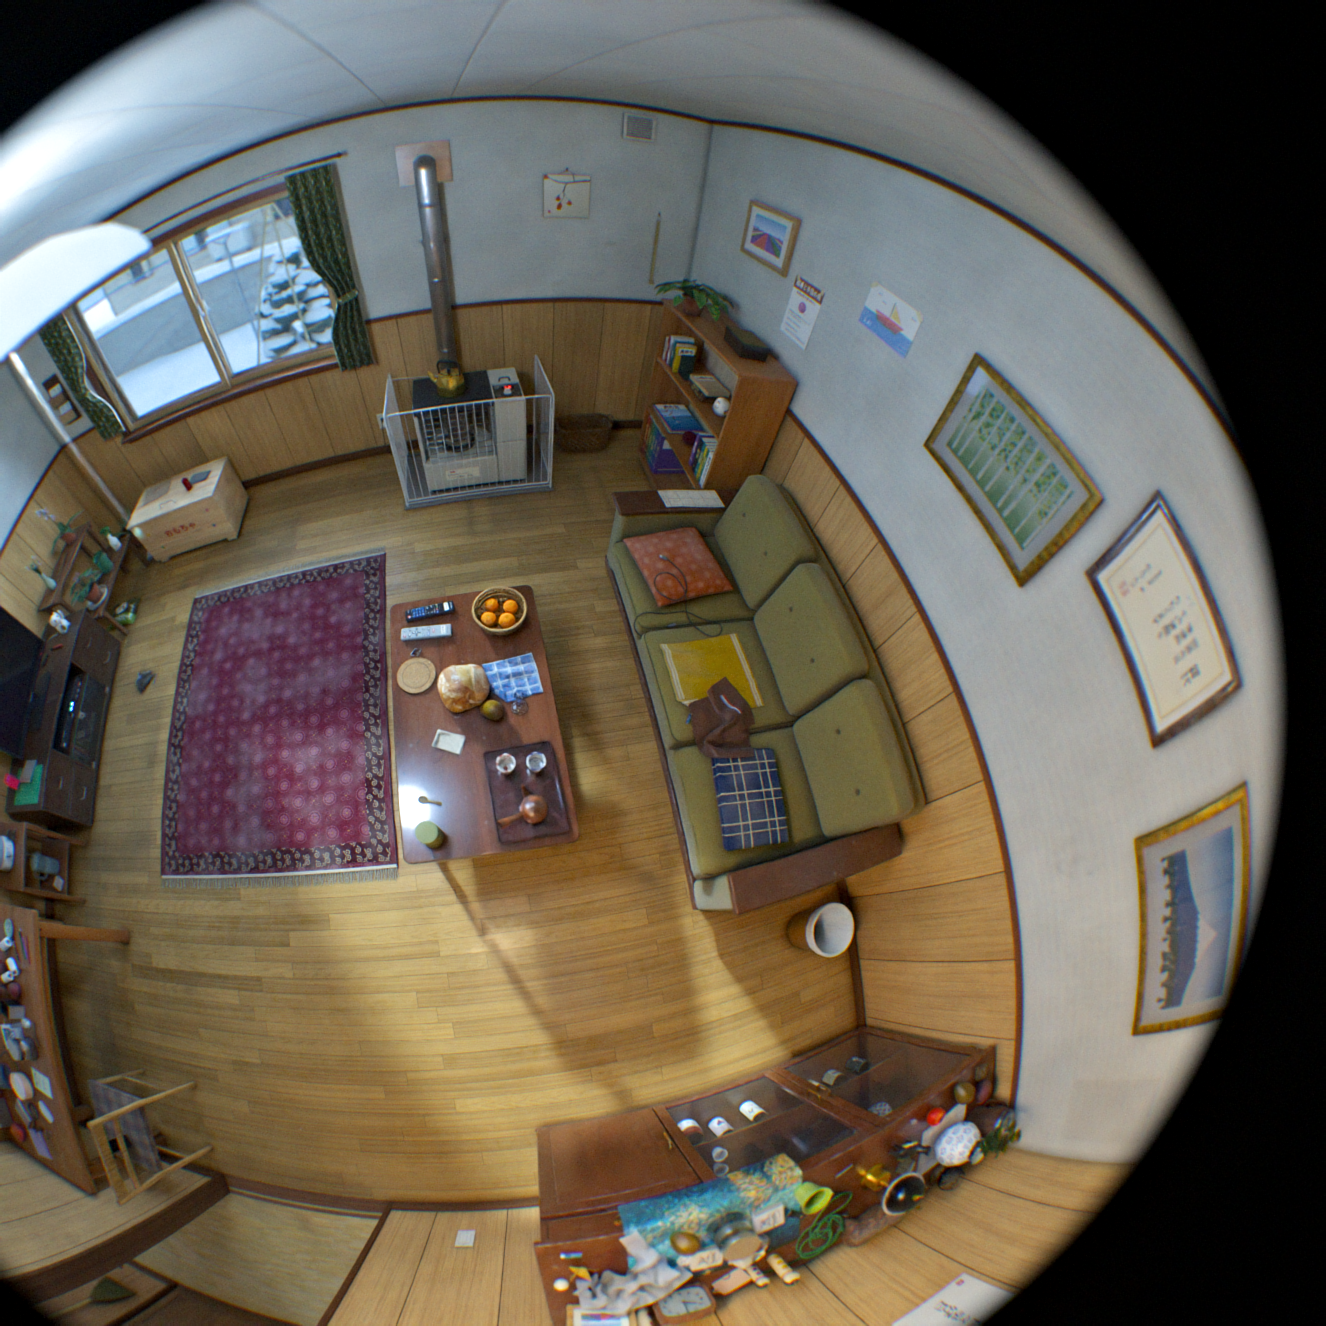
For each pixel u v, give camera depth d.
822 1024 1.636
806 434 1.637
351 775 2.189
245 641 2.510
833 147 0.550
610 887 1.973
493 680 1.878
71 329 1.299
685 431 2.473
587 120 1.060
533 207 1.602
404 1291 0.706
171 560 2.840
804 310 1.307
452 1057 1.685
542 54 0.329
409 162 1.243
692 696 1.828
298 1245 1.152
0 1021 0.932
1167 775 0.304
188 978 1.775
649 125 1.052
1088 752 0.605
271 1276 0.991
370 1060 1.671
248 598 2.635
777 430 1.822
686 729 1.781
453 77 0.523
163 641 2.554
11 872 1.435
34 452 1.781
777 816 1.583
